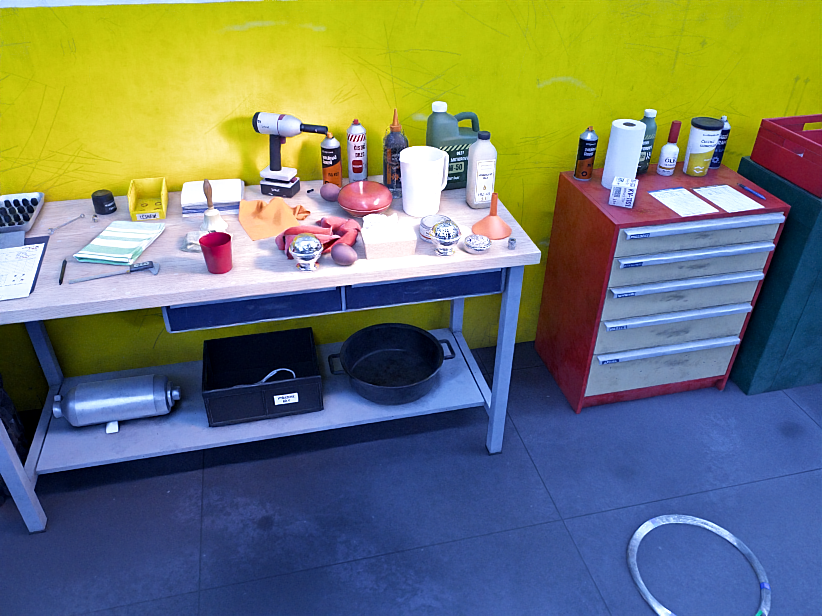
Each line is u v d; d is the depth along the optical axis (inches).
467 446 98.20
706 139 94.73
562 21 88.91
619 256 88.37
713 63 97.55
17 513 87.26
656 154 104.04
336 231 77.42
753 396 108.19
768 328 101.47
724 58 97.52
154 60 80.05
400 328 103.79
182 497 89.77
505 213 84.82
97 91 80.49
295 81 85.22
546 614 76.50
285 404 91.52
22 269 71.72
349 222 77.40
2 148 81.57
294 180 87.05
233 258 74.50
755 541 85.08
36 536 84.37
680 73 97.22
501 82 91.66
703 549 83.99
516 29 88.08
